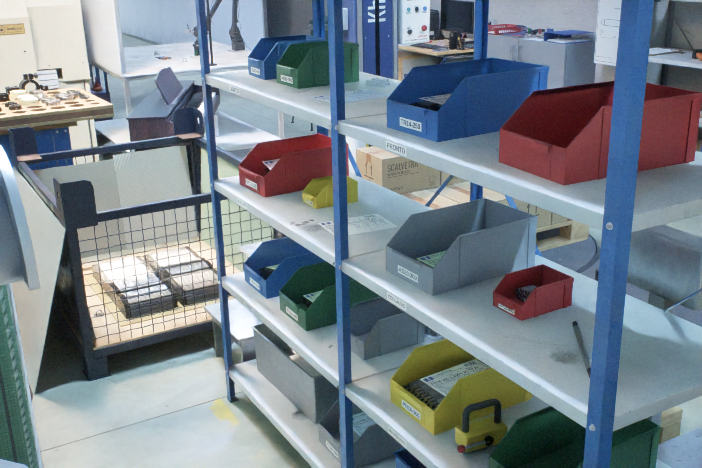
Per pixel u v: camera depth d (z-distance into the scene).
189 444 3.203
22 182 4.221
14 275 0.420
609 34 6.935
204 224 4.860
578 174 1.637
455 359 2.504
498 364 1.811
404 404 2.348
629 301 2.074
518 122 1.794
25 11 6.273
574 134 1.876
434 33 9.114
